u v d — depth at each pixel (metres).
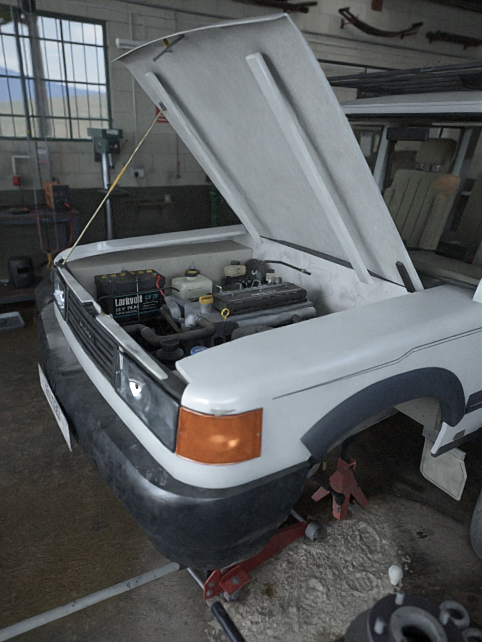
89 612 1.784
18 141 4.558
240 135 2.012
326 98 1.346
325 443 1.398
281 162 1.937
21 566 1.957
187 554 1.350
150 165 5.304
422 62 6.903
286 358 1.336
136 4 4.702
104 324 1.673
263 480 1.331
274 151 1.907
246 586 1.904
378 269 2.004
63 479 2.432
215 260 2.737
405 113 2.306
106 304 2.261
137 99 4.999
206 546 1.301
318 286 2.399
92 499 2.310
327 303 2.363
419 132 2.327
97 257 2.538
